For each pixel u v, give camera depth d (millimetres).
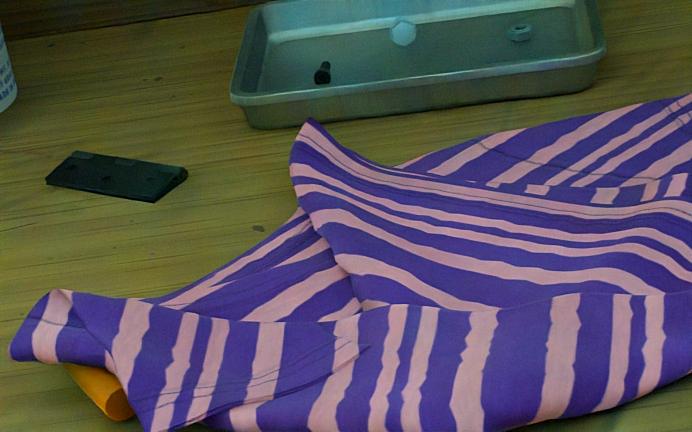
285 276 775
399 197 837
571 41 988
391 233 798
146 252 842
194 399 690
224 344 730
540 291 737
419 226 807
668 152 845
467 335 708
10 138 995
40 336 721
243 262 814
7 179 945
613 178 830
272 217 855
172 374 701
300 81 998
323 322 736
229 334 734
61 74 1073
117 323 723
